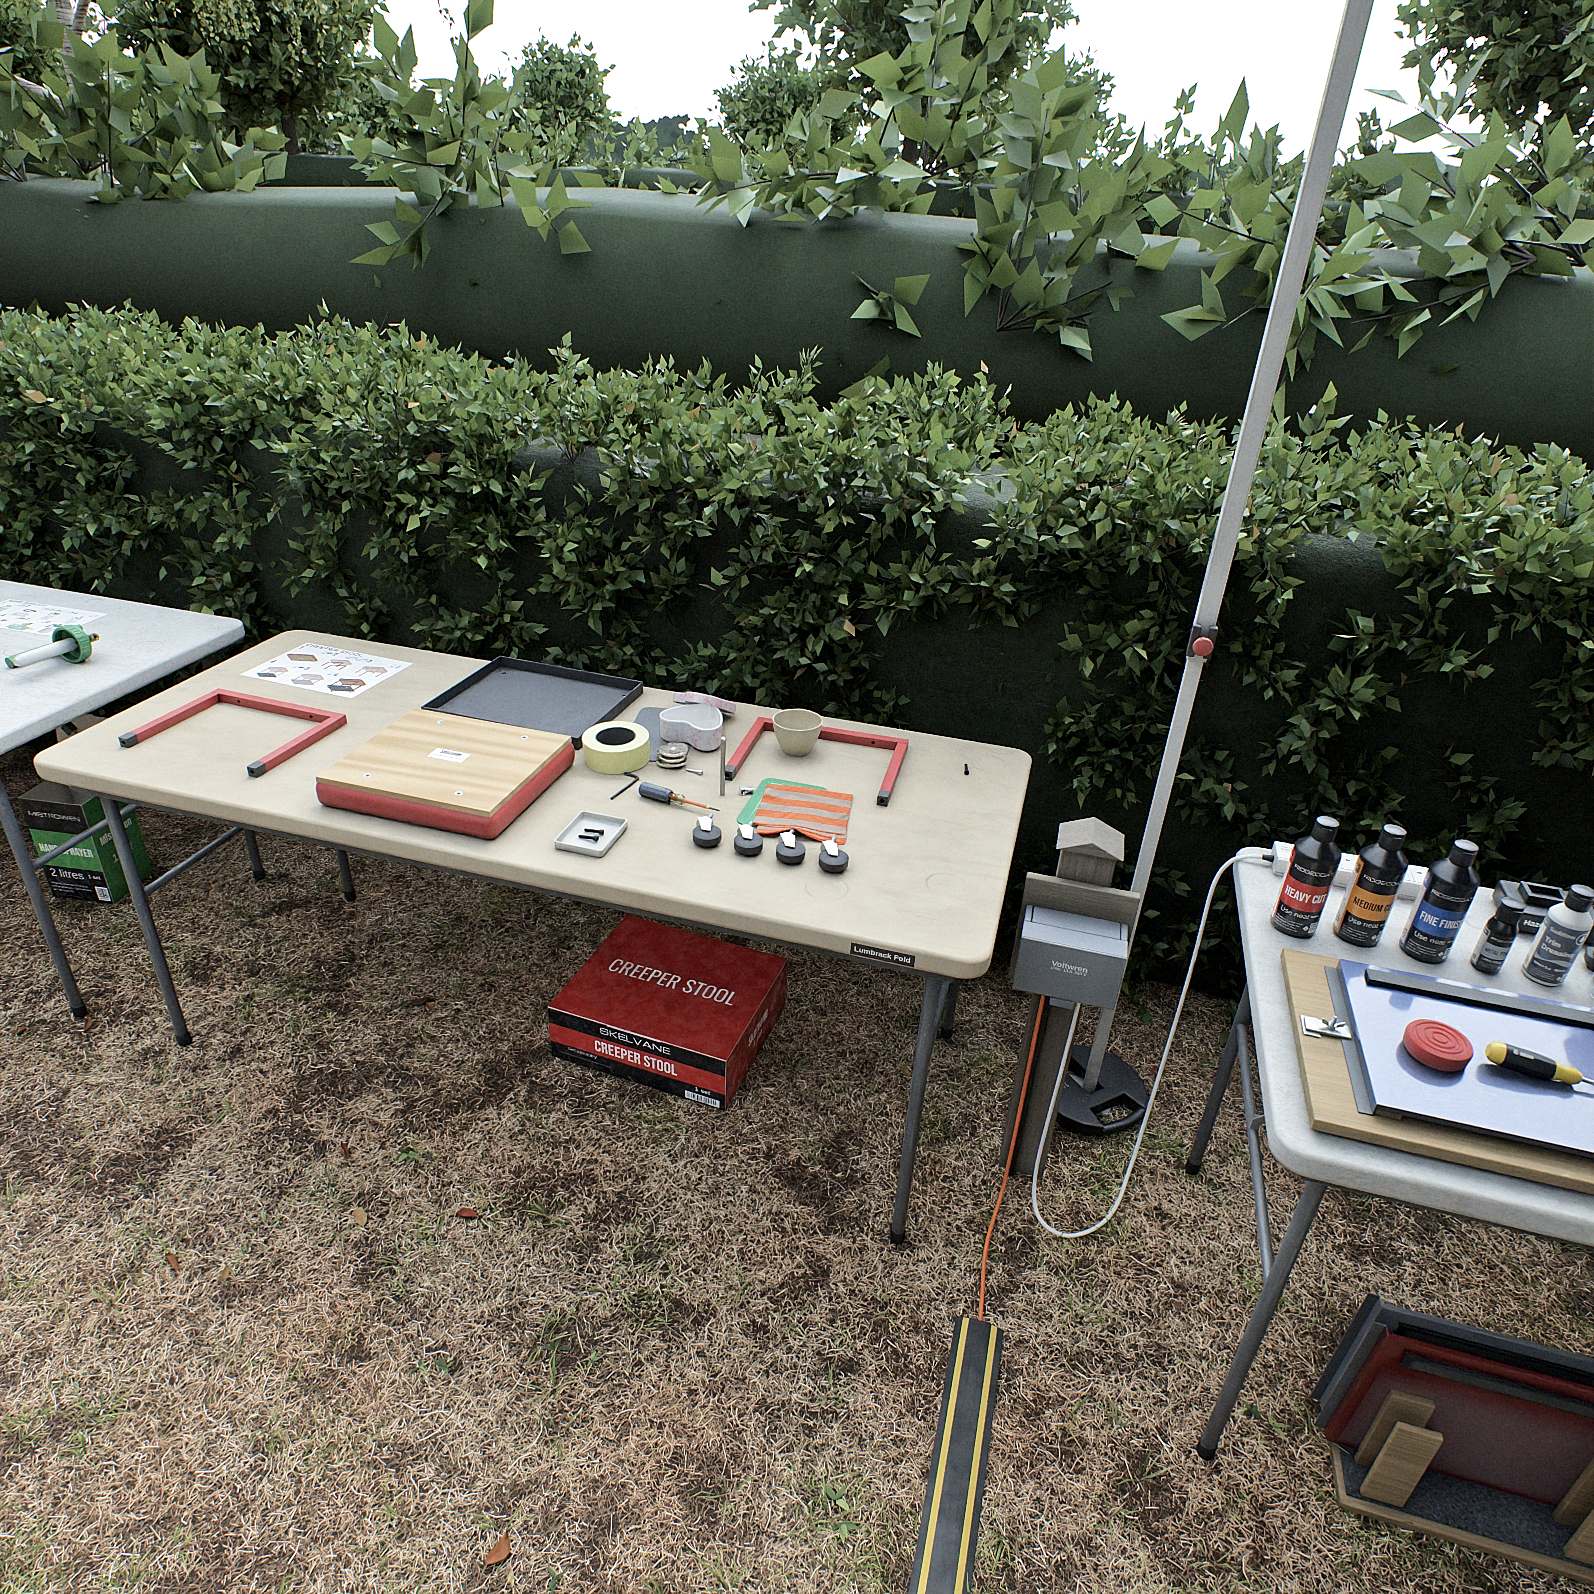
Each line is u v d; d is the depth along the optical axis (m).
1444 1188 1.250
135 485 2.843
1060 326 6.385
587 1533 1.560
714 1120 2.260
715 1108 2.289
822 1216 2.056
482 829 1.787
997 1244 2.023
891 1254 1.992
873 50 39.060
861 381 6.672
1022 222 6.249
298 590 2.752
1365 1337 1.580
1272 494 2.099
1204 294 5.867
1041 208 6.190
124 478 2.842
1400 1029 1.423
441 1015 2.503
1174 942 2.455
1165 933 2.591
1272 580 2.146
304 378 2.617
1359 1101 1.329
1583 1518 1.592
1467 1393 1.555
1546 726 2.017
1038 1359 1.825
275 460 2.682
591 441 2.592
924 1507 1.605
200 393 2.598
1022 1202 2.107
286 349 2.964
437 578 2.709
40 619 2.568
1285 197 7.159
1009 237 6.188
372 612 2.720
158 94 8.222
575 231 6.916
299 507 2.727
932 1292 1.925
